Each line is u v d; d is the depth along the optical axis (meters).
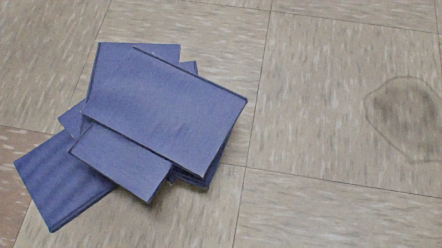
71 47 0.638
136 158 0.464
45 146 0.546
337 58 0.616
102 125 0.481
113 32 0.650
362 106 0.575
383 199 0.511
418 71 0.601
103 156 0.463
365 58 0.615
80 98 0.593
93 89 0.522
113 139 0.475
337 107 0.576
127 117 0.479
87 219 0.509
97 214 0.511
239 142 0.554
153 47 0.562
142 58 0.525
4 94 0.600
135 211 0.512
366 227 0.496
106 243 0.494
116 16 0.666
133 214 0.511
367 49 0.622
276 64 0.613
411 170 0.529
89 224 0.506
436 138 0.549
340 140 0.552
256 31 0.644
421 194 0.513
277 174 0.531
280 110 0.576
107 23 0.660
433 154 0.538
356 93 0.586
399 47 0.623
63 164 0.533
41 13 0.675
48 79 0.611
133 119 0.478
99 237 0.498
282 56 0.620
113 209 0.514
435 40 0.628
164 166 0.460
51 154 0.540
